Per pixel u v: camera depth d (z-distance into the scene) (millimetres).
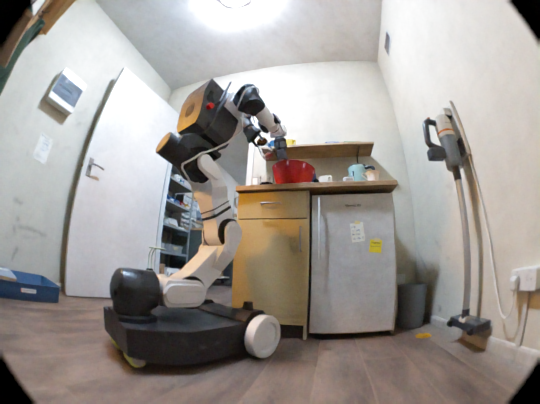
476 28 425
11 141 740
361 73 2096
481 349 483
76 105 1326
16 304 503
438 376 444
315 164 1934
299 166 1403
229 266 4395
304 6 1559
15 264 763
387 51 1640
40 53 770
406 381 489
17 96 698
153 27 1674
